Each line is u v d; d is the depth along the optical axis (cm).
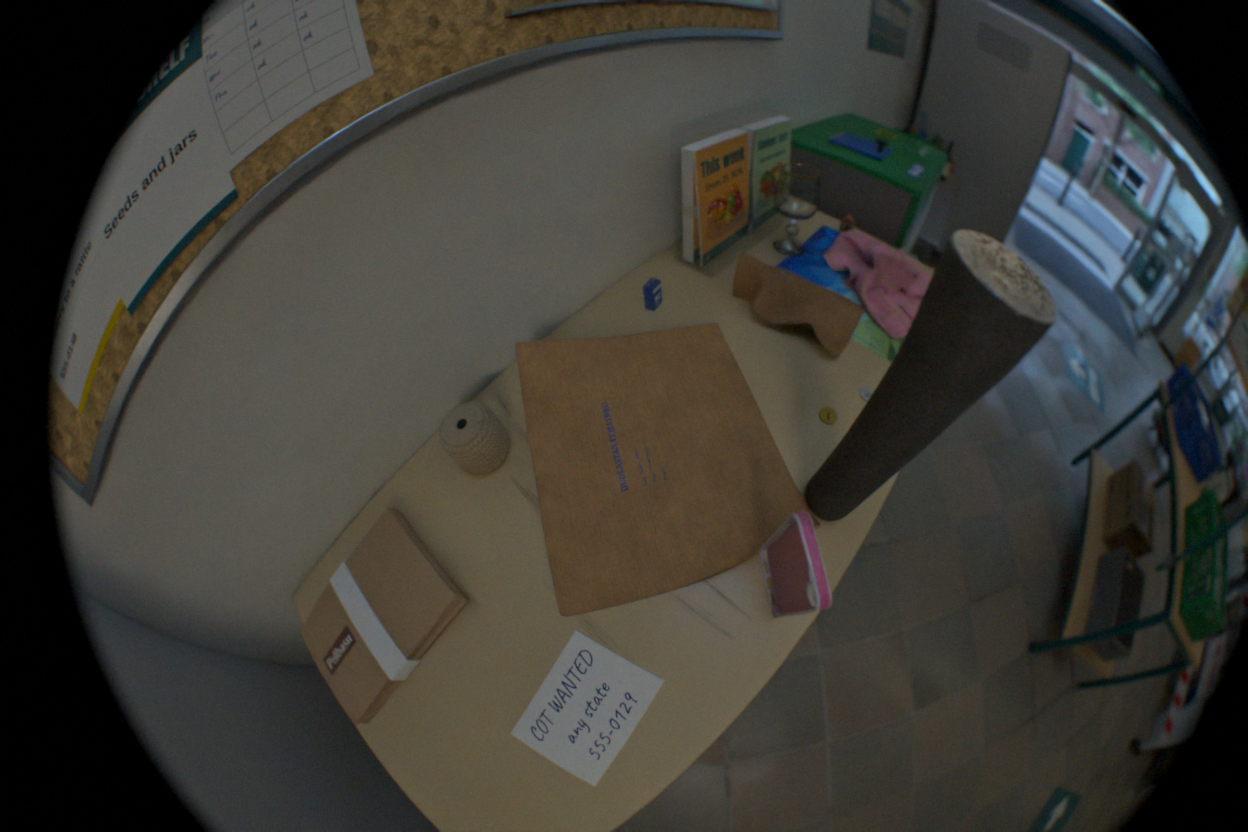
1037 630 89.3
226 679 18.7
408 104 20.1
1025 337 12.2
